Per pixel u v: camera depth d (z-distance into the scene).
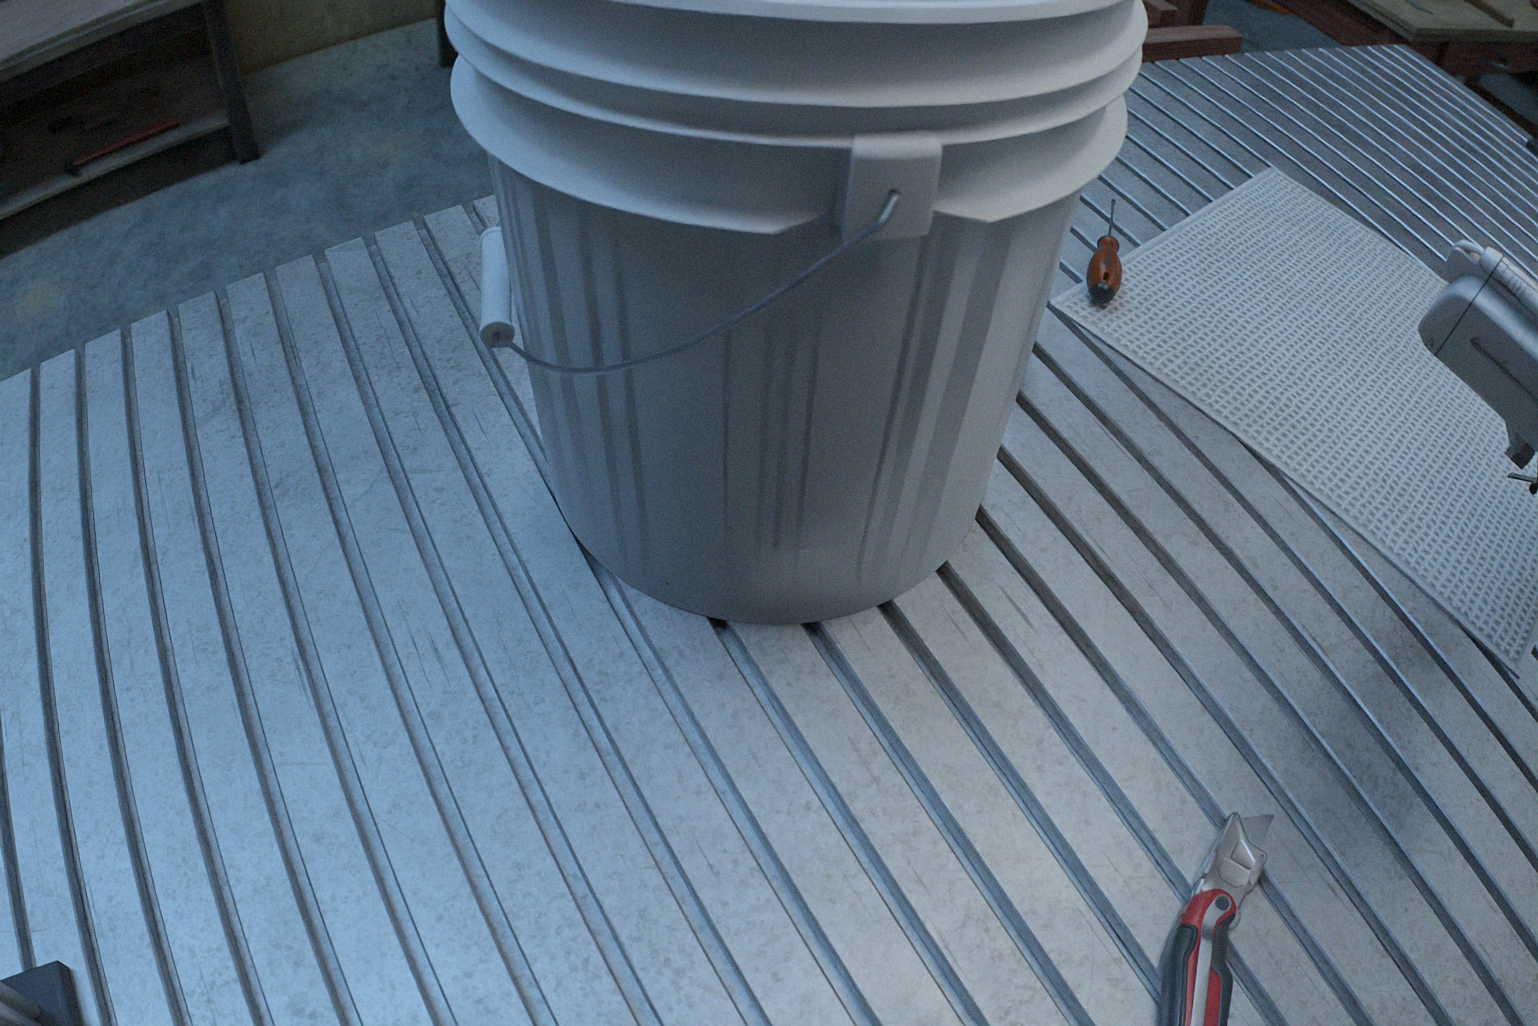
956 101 0.333
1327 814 0.522
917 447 0.496
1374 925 0.487
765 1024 0.462
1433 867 0.499
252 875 0.481
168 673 0.563
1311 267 0.837
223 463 0.649
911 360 0.444
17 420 0.672
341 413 0.680
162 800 0.501
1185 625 0.599
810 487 0.497
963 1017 0.469
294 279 0.770
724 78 0.330
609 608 0.593
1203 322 0.772
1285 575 0.625
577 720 0.548
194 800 0.510
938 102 0.332
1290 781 0.535
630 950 0.474
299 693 0.548
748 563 0.545
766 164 0.357
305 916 0.474
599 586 0.601
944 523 0.574
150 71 2.650
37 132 2.462
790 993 0.464
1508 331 0.393
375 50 2.945
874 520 0.530
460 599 0.592
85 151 2.357
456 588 0.596
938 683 0.585
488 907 0.494
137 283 2.209
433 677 0.560
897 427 0.477
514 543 0.618
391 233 0.807
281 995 0.444
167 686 0.548
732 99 0.328
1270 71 1.116
